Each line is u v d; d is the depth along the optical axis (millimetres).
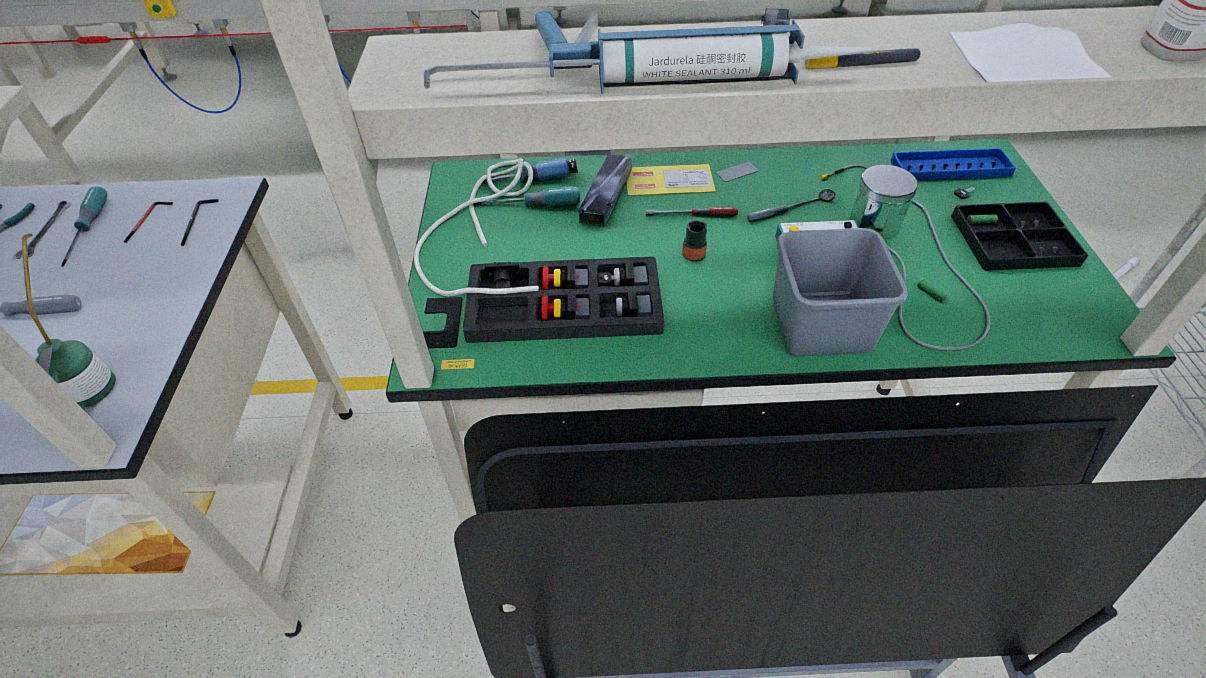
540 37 923
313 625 1599
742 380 1048
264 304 1568
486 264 1179
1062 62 846
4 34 3680
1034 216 1272
